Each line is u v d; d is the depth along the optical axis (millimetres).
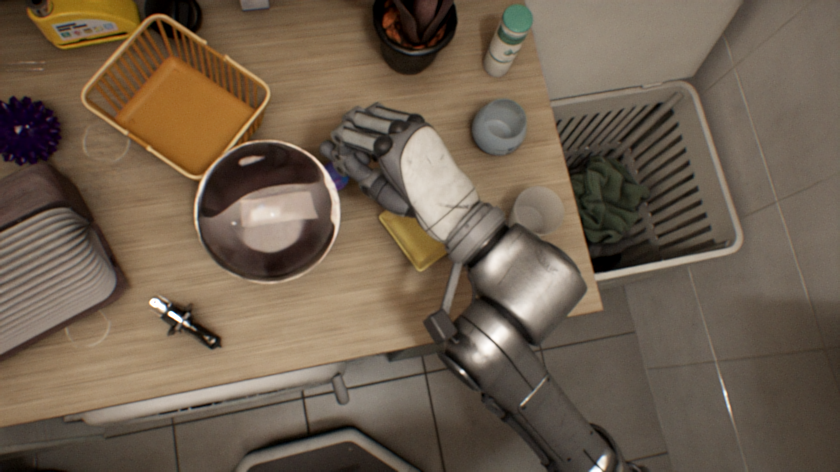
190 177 756
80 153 831
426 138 607
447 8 752
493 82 917
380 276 837
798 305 1175
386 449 1438
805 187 1115
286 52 893
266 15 902
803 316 1168
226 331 801
